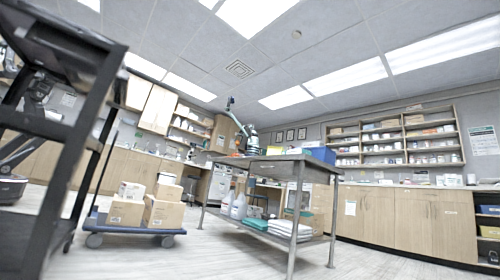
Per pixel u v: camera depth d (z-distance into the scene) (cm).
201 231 201.1
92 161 102.6
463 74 213.0
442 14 151.5
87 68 67.2
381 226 218.4
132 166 312.5
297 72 289.6
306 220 155.5
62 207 50.7
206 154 484.1
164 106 392.3
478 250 171.1
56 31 56.0
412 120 260.8
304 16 192.5
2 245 47.8
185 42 260.5
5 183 115.7
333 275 129.2
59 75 95.6
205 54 283.0
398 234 201.4
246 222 161.6
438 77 231.2
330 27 199.7
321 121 414.0
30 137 148.8
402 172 265.8
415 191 203.1
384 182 240.8
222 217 181.5
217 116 499.0
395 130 288.2
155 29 241.0
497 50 164.9
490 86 206.0
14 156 125.9
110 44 63.9
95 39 60.6
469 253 147.3
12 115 43.8
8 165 123.3
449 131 218.8
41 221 45.1
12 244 50.6
